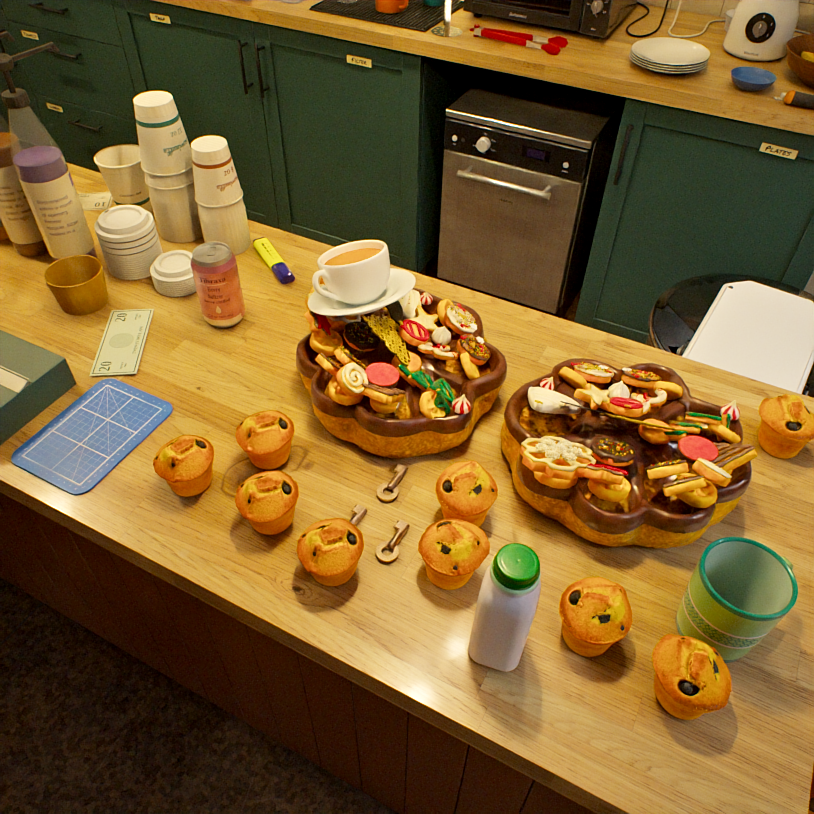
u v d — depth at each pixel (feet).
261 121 8.119
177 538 2.735
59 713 5.224
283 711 4.520
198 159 3.689
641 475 2.757
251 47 7.547
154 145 3.754
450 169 7.468
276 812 4.784
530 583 2.029
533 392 2.907
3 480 2.922
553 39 6.429
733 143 5.939
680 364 3.467
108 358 3.436
